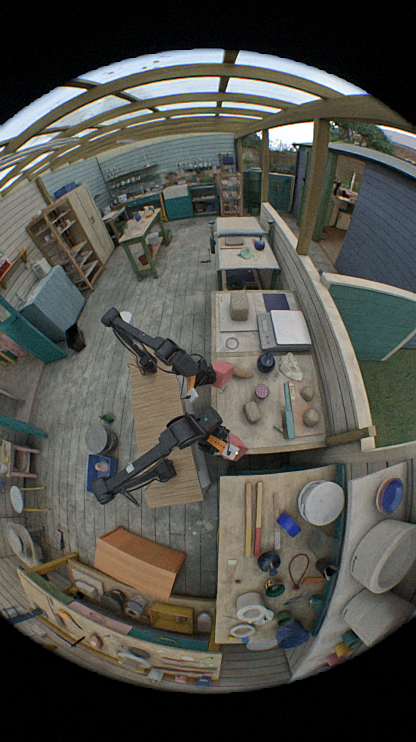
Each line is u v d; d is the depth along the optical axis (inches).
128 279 111.35
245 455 61.17
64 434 70.42
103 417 70.60
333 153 45.16
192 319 88.71
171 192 121.49
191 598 33.59
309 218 31.85
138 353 42.30
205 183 114.88
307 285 40.61
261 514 26.45
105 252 124.13
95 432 59.68
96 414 73.28
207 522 52.17
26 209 47.37
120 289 107.67
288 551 22.22
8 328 57.19
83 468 63.25
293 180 111.59
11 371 94.48
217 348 43.60
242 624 13.72
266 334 41.54
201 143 86.05
